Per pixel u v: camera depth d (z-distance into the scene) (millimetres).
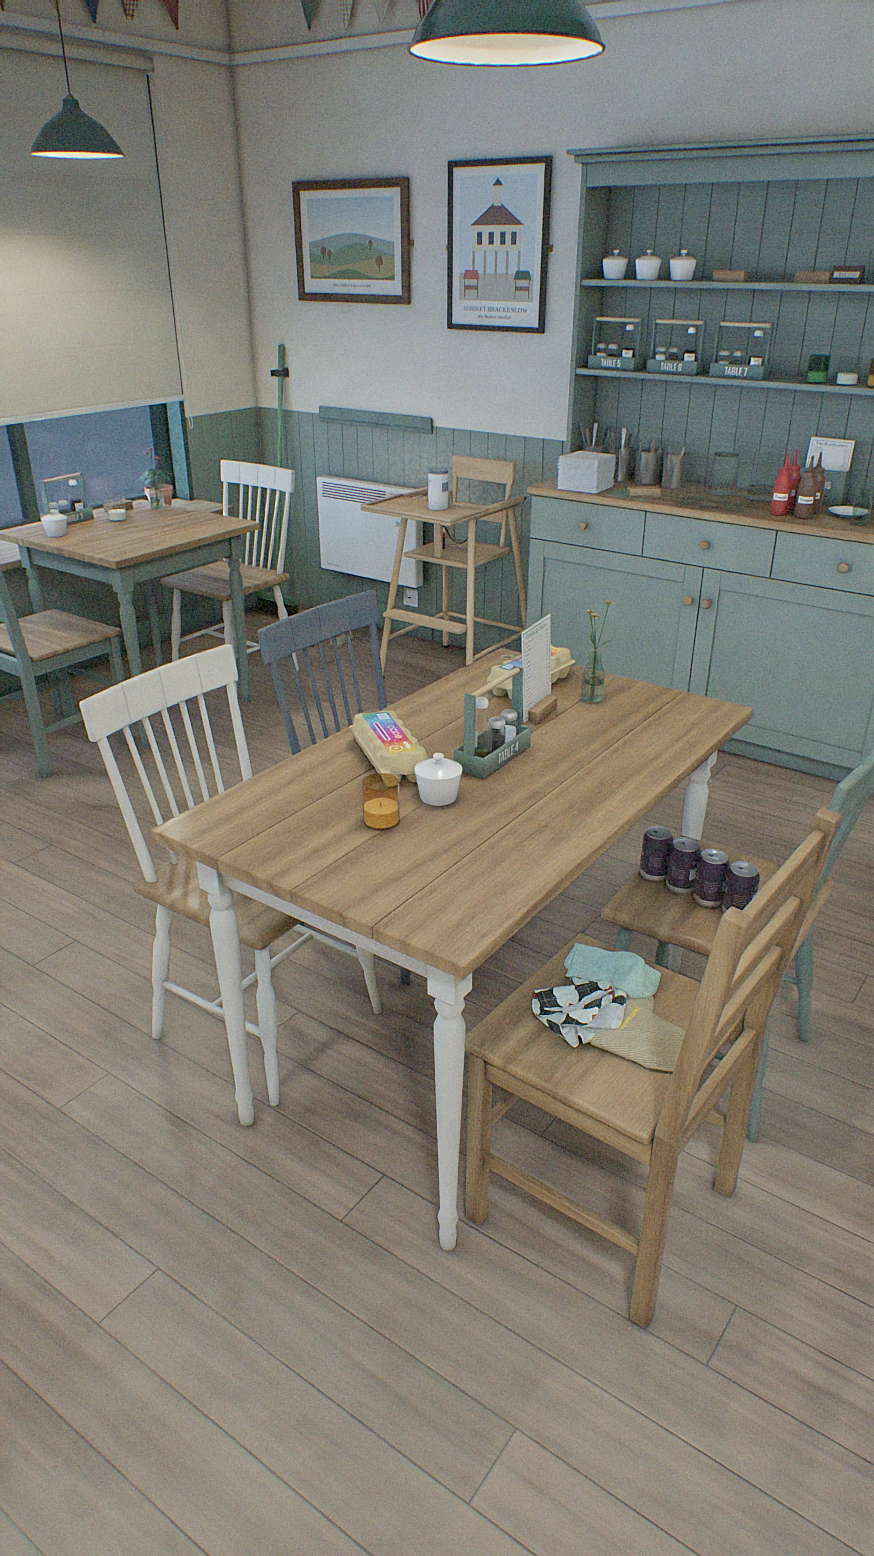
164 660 4772
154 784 3669
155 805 2282
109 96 4040
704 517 3537
